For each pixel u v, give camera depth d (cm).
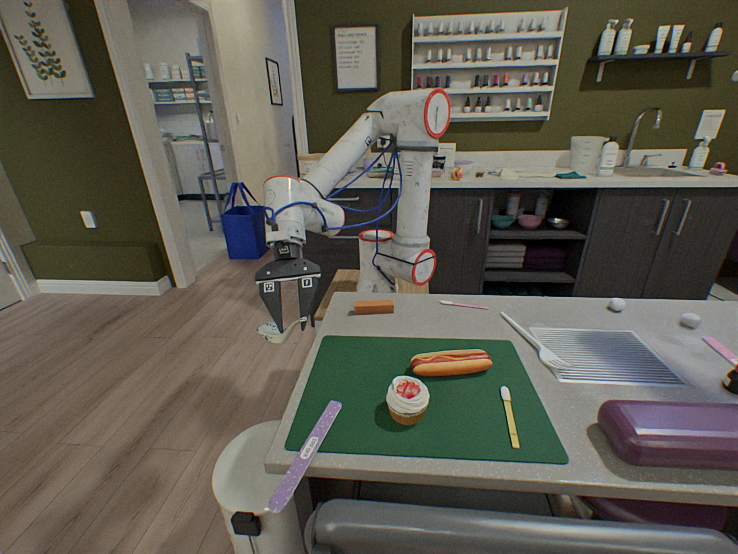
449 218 172.8
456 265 183.0
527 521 30.5
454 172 164.2
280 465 46.7
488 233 174.3
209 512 112.0
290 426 52.1
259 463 83.4
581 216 175.9
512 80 188.2
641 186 157.1
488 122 198.5
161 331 208.8
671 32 174.4
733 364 62.4
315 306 201.1
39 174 235.2
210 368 176.9
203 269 294.2
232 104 336.3
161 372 174.8
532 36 174.4
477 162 205.9
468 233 175.2
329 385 59.4
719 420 45.0
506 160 204.0
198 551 101.9
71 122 218.7
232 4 333.1
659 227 162.3
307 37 188.7
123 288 251.8
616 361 64.6
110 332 208.8
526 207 215.3
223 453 88.1
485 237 175.4
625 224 166.7
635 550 28.6
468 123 199.6
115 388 164.9
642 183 156.6
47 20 195.2
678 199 160.0
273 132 440.9
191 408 152.5
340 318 79.7
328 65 193.4
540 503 69.2
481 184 162.8
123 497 117.0
